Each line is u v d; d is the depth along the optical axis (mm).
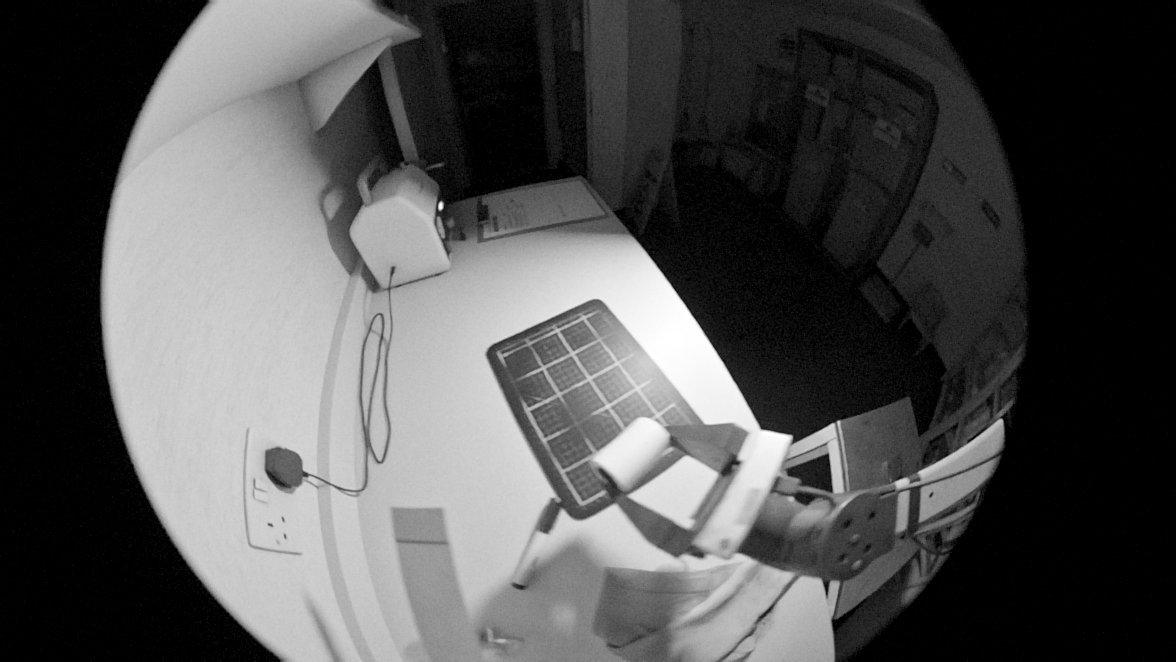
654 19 1124
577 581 214
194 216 100
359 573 169
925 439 531
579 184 792
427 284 552
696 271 1804
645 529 154
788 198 2068
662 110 1662
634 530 256
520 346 444
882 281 1611
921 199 913
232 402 138
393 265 501
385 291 547
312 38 123
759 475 125
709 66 2246
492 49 4866
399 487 290
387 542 229
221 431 105
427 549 127
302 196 341
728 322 1512
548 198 742
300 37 101
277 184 266
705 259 1882
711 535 109
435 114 1036
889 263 1487
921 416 722
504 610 182
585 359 423
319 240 396
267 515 107
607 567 224
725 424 196
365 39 242
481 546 245
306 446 240
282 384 238
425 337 463
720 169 3008
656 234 2086
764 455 134
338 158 470
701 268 1822
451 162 1371
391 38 312
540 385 398
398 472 305
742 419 337
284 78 189
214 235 139
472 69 5120
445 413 371
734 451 175
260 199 228
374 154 687
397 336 466
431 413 370
